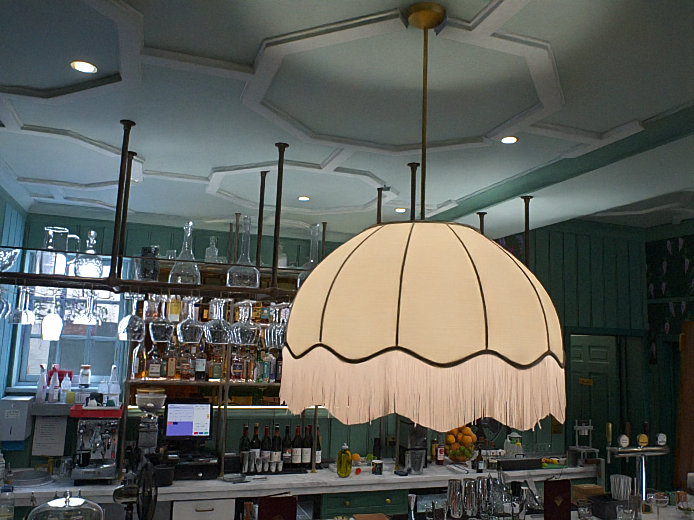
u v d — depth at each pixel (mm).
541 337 1206
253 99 2159
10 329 4024
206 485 3776
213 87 2124
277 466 4204
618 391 6208
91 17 1666
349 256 1292
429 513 2979
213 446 4453
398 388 1108
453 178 3188
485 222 3883
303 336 1281
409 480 4233
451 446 4633
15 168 3303
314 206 4000
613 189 2952
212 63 1909
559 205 3335
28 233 4208
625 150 2446
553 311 1355
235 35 1746
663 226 5863
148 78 2065
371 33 1659
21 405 3837
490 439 5268
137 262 4026
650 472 5807
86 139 2725
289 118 2380
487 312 1147
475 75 1949
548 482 2889
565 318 5714
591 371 6582
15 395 4044
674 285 5789
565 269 5788
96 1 1539
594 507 3042
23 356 4216
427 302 1153
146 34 1756
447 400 1097
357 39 1745
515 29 1651
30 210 4208
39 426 4058
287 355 1333
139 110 2369
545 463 4704
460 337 1126
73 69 2009
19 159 3121
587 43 1709
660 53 1744
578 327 5720
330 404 1171
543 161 2830
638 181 2792
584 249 5901
